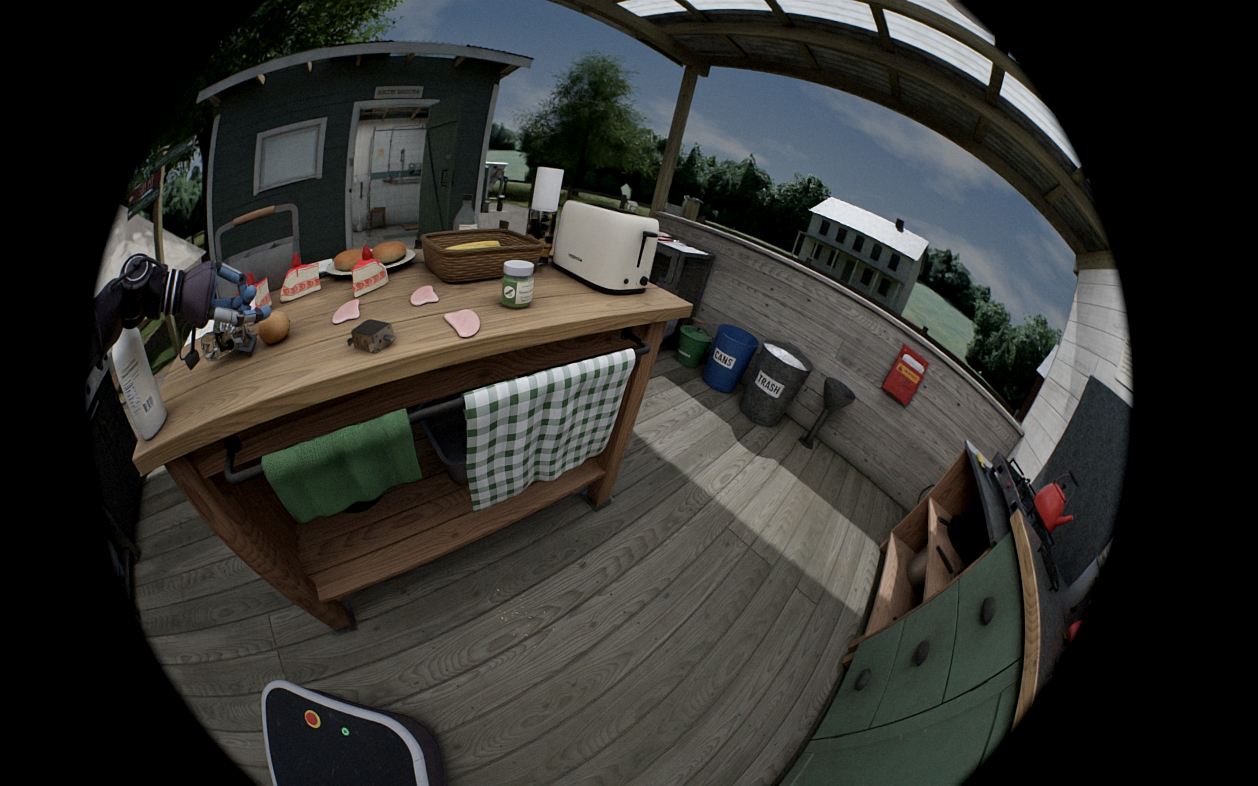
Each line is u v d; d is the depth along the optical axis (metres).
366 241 4.035
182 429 0.148
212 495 0.224
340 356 0.359
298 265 0.447
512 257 0.681
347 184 2.352
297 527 0.625
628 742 0.560
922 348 1.309
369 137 3.685
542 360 0.656
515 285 0.546
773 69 1.420
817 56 1.038
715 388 2.220
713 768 0.475
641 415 1.822
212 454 0.224
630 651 0.818
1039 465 0.503
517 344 0.523
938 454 1.308
